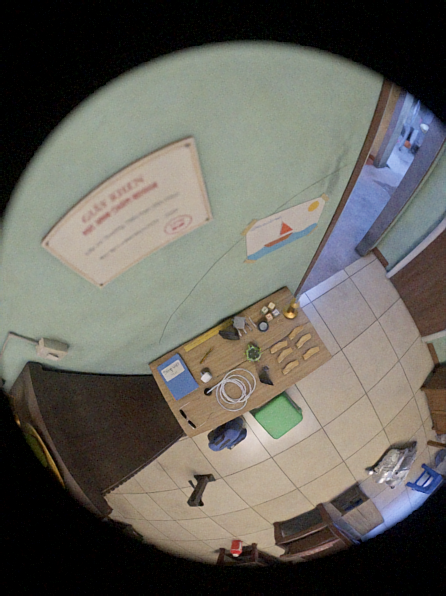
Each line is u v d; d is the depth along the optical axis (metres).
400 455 1.078
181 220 0.358
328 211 0.662
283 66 0.119
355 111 0.241
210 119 0.199
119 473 0.431
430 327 1.449
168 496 1.156
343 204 0.654
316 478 1.254
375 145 2.261
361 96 0.188
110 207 0.232
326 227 0.782
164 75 0.086
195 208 0.351
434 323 1.376
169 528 0.926
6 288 0.135
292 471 1.298
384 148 2.020
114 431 0.611
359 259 1.894
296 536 0.701
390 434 1.336
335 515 1.020
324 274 1.841
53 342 0.361
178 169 0.251
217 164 0.294
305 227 0.686
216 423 0.974
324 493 1.176
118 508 0.929
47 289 0.250
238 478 1.283
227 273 0.693
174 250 0.442
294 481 1.258
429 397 1.281
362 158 0.425
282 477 1.280
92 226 0.234
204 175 0.303
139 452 0.662
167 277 0.516
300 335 1.119
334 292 1.786
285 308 1.150
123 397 0.859
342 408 1.472
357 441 1.356
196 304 0.772
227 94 0.162
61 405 0.393
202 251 0.508
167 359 1.080
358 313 1.723
